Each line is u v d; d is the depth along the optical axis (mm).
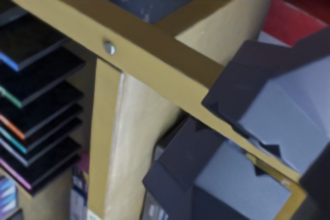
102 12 322
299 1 552
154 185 72
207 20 406
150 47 300
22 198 1022
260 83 65
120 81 332
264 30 582
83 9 321
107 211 466
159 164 75
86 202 1210
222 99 71
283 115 67
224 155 65
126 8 873
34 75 658
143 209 585
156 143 478
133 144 422
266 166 729
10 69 659
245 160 66
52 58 695
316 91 62
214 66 298
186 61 296
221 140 65
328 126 68
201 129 74
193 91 289
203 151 67
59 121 744
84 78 976
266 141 67
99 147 398
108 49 315
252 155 737
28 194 789
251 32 552
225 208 66
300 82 62
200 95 287
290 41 566
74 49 881
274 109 66
